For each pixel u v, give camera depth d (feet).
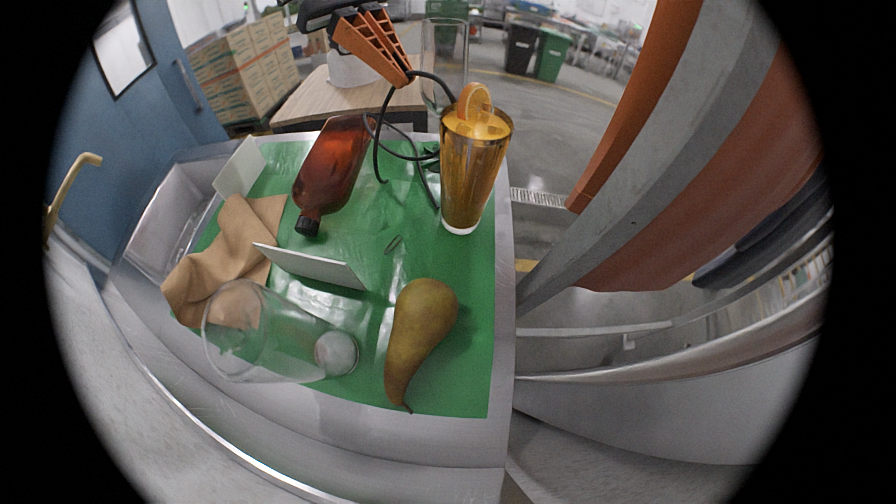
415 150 1.207
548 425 1.103
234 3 11.429
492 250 0.951
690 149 0.261
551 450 0.685
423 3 15.344
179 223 1.487
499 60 10.033
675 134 0.275
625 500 0.191
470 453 0.555
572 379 1.287
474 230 1.000
